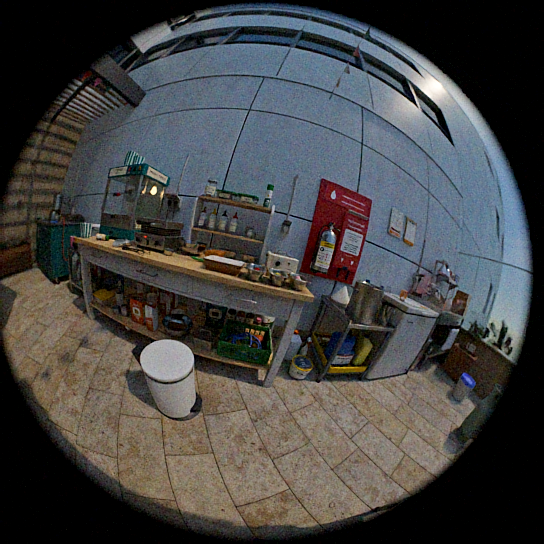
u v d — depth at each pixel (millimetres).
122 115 930
